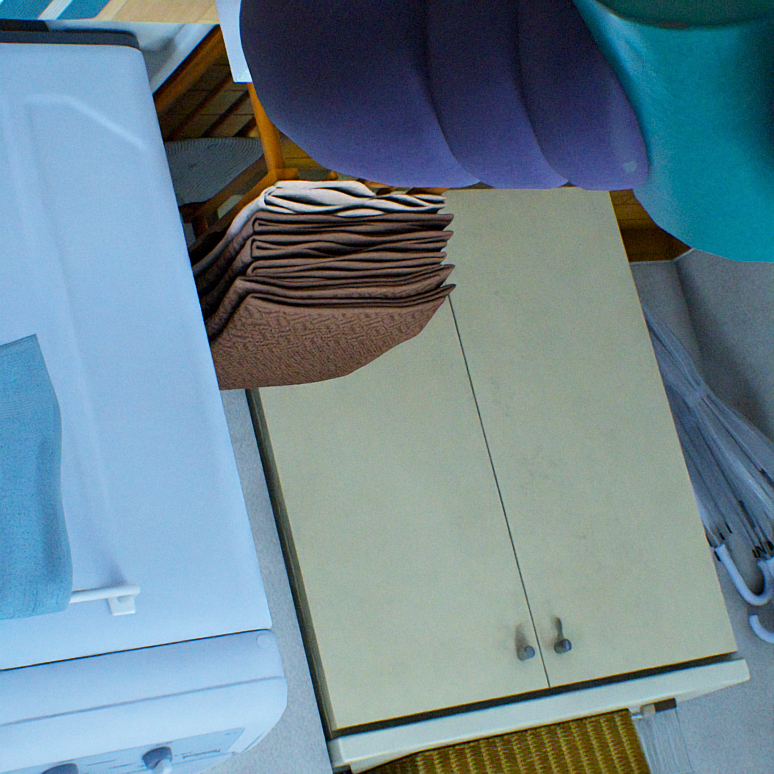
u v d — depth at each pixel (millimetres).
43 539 2031
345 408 3063
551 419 3257
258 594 2216
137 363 2233
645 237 3956
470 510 3117
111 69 2339
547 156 90
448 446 3136
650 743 3355
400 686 2951
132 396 2215
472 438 3165
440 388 3165
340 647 2922
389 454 3076
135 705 2094
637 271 3928
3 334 2163
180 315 2282
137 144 2328
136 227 2291
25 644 2056
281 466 2972
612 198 3725
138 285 2267
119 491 2167
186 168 2770
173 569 2168
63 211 2250
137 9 920
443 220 2501
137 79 2355
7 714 2021
